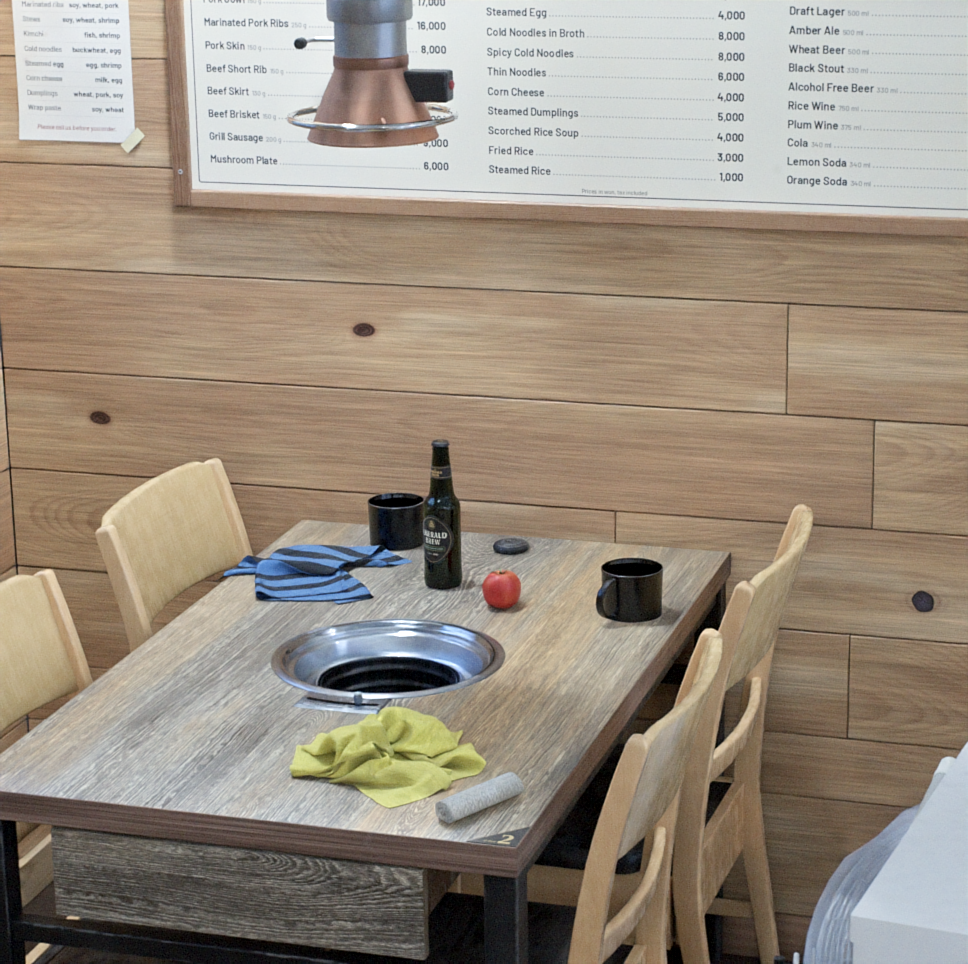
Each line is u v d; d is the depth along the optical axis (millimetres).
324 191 4257
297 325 4352
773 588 3754
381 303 4297
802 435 4147
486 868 3131
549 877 3894
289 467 4427
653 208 4091
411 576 4122
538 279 4205
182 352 4428
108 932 3345
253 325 4375
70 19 4320
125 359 4463
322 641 3863
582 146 4108
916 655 4191
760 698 4086
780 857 4357
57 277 4458
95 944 3353
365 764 3297
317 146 4239
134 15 4287
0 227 4464
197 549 4284
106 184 4384
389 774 3290
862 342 4077
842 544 4177
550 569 4146
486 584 3945
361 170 4228
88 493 4555
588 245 4165
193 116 4288
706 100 4030
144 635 4011
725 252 4102
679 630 3891
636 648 3782
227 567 4345
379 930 3205
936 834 2751
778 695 4279
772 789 4328
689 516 4245
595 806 3997
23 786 3318
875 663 4215
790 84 3986
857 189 3999
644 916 3618
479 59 4119
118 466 4523
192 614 3960
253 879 3238
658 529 4262
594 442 4253
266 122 4254
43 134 4390
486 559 4201
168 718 3541
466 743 3424
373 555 4227
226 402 4429
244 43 4228
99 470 4536
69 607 4630
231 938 3577
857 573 4183
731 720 4316
